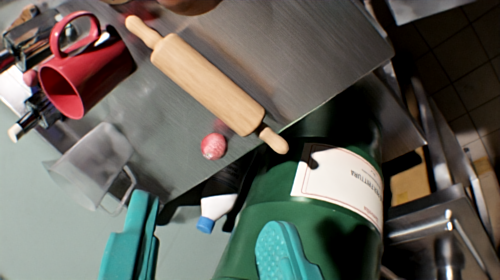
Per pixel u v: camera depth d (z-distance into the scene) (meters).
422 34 0.877
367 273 0.312
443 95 0.995
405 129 0.550
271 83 0.279
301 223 0.349
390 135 0.578
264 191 0.434
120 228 0.557
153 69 0.326
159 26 0.278
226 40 0.262
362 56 0.221
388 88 0.513
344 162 0.426
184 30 0.271
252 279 0.308
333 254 0.312
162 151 0.451
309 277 0.089
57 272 0.432
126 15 0.282
